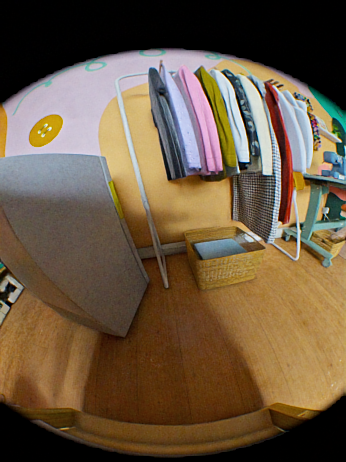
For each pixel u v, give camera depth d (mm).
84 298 355
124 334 526
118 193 809
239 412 135
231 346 427
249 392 210
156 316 642
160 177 768
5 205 135
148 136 574
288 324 425
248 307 585
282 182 456
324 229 763
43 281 281
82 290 353
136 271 710
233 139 302
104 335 550
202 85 146
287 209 501
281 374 229
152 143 611
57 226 278
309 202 654
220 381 292
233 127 276
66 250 309
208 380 307
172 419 153
